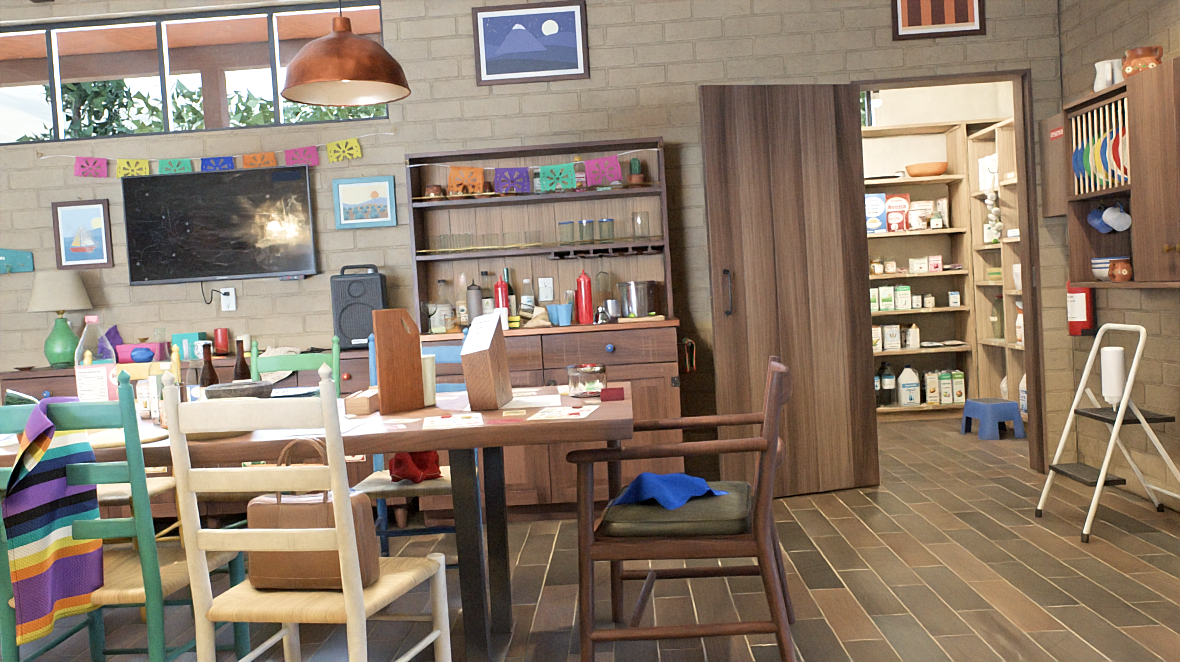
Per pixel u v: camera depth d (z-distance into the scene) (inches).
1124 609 119.08
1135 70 152.46
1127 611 118.35
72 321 203.03
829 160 192.09
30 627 83.26
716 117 185.81
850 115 193.07
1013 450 225.22
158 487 144.66
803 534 163.12
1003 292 255.32
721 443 101.34
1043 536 153.04
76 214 201.70
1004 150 253.29
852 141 193.30
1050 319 196.32
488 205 195.42
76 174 200.49
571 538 170.05
